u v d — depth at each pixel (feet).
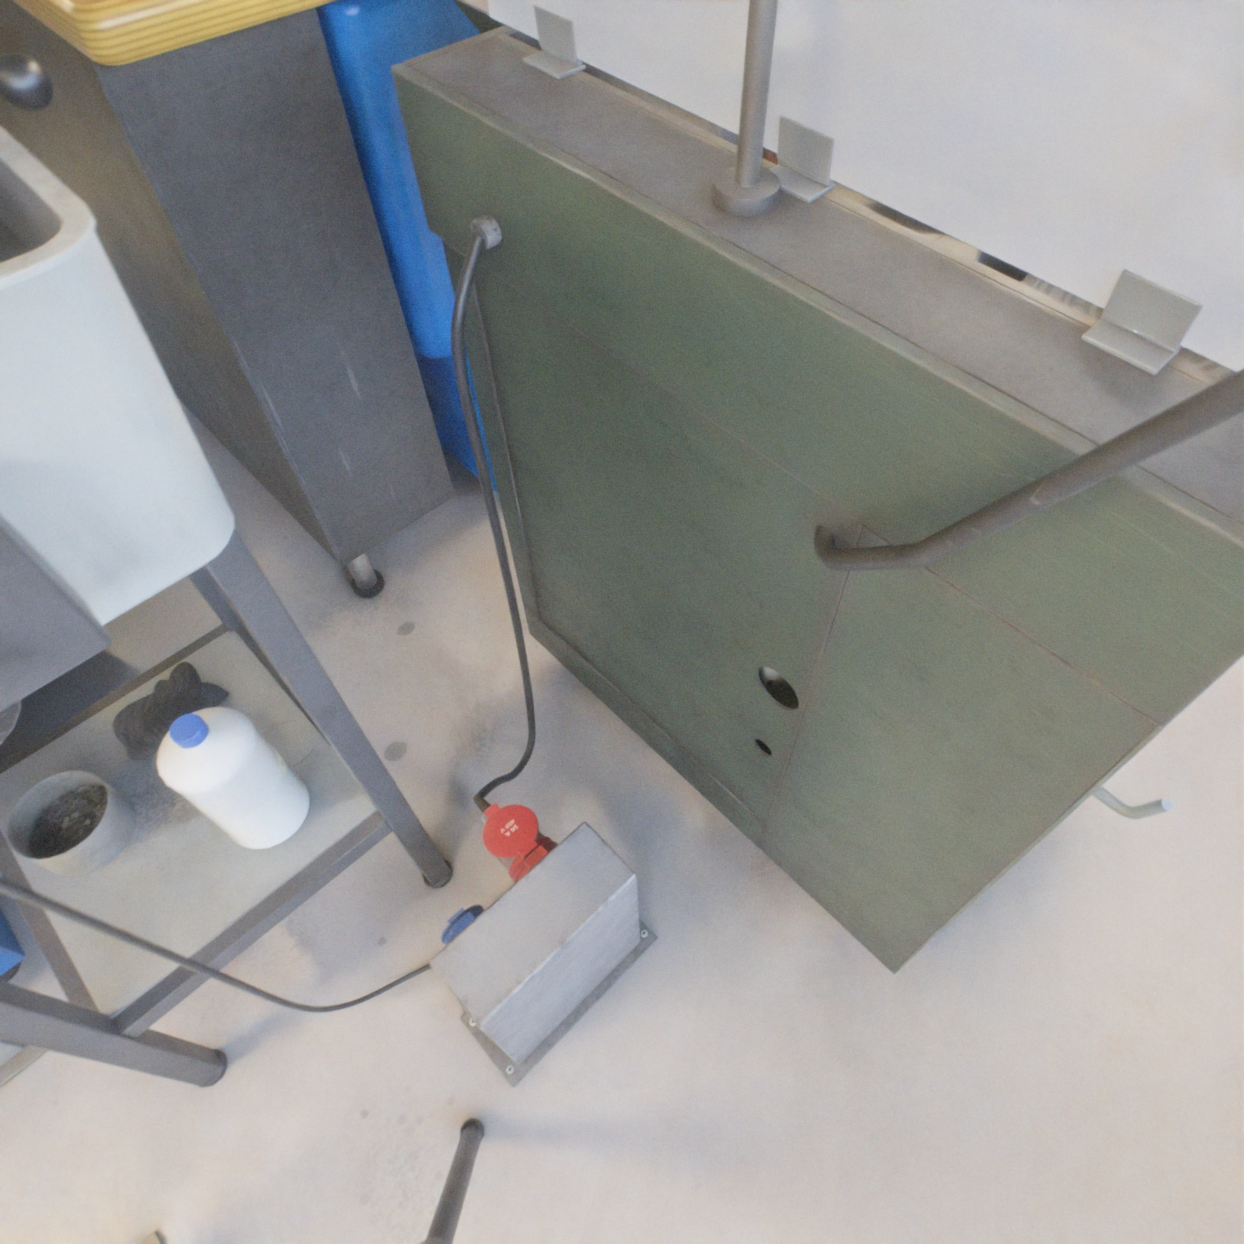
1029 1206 3.143
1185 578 1.343
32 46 2.814
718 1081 3.376
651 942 3.649
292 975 3.599
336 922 3.728
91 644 1.316
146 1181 3.173
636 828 3.988
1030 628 1.659
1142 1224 3.114
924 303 1.575
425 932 3.705
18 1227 3.090
